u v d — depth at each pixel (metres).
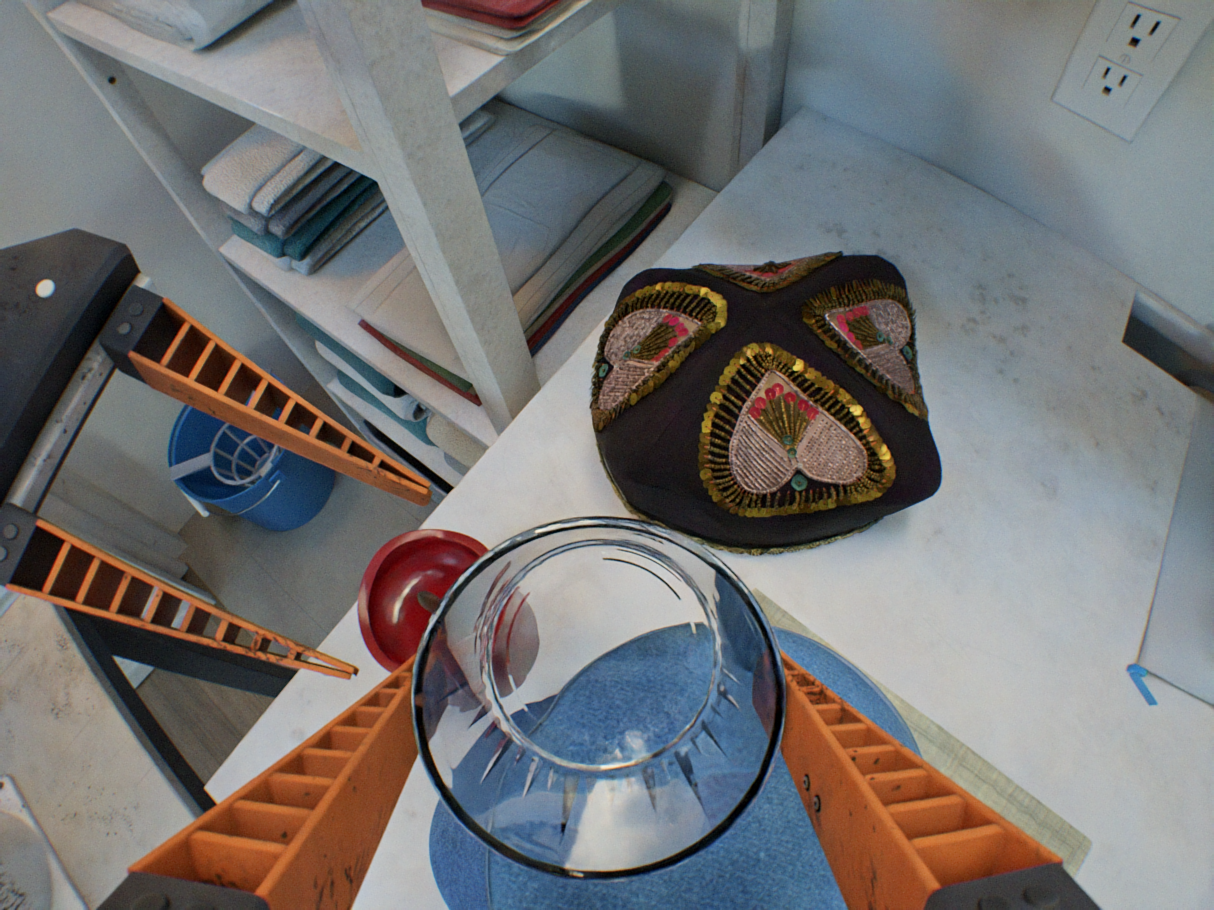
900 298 0.380
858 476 0.332
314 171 0.670
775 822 0.243
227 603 1.372
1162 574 0.365
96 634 0.447
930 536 0.398
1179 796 0.308
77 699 0.384
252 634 1.338
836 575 0.394
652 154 0.770
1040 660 0.357
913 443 0.331
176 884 0.070
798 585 0.394
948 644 0.369
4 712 0.382
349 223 0.747
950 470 0.415
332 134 0.323
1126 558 0.376
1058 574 0.378
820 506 0.344
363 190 0.741
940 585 0.385
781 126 0.616
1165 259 0.434
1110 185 0.427
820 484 0.341
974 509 0.403
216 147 1.051
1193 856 0.294
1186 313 0.451
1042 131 0.437
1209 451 0.397
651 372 0.358
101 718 0.378
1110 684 0.344
